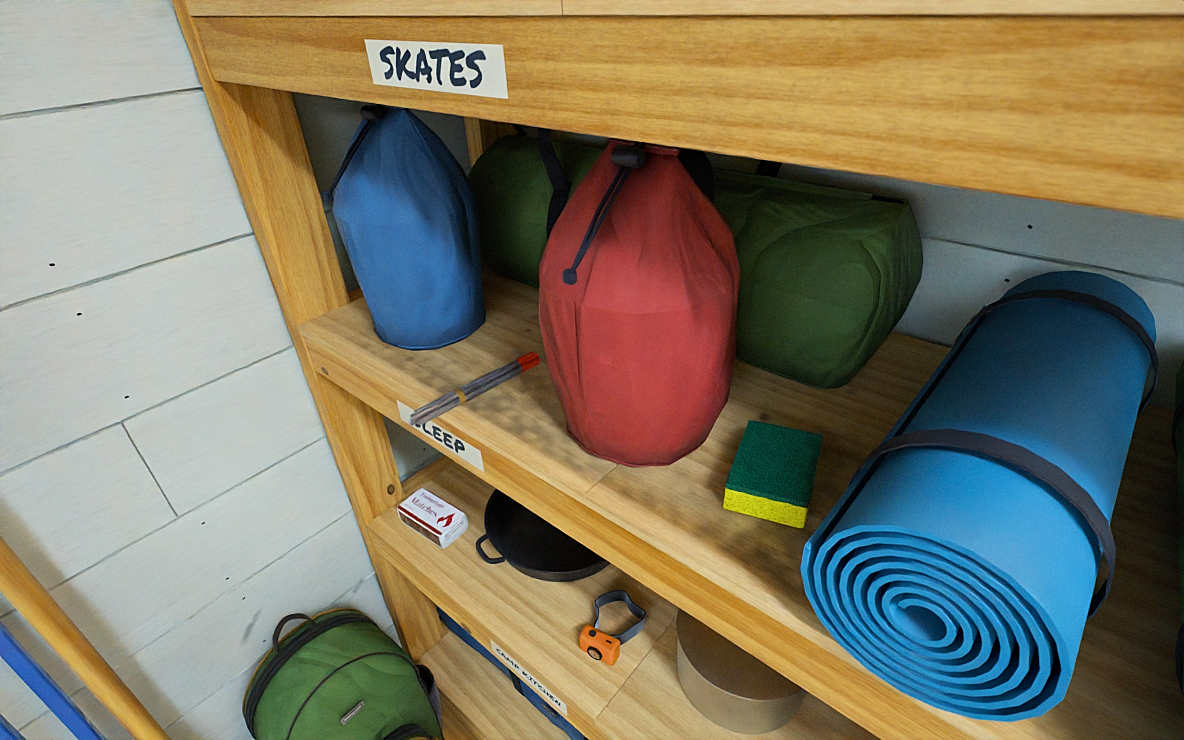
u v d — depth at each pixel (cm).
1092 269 63.2
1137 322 50.7
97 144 67.2
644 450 55.7
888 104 25.8
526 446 61.8
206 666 101.2
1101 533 34.1
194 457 87.5
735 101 30.1
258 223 78.6
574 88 36.2
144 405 80.0
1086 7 20.5
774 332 64.5
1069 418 40.5
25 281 66.5
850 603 39.0
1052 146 22.9
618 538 55.7
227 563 97.5
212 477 90.6
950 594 33.3
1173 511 51.2
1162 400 64.2
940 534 32.4
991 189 24.8
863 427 62.1
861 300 57.3
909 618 37.3
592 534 58.4
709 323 50.0
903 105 25.5
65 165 65.7
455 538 105.5
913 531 33.2
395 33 44.6
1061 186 23.2
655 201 46.6
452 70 42.3
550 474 58.3
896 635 37.3
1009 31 22.2
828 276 58.5
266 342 89.8
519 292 92.3
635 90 33.5
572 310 50.4
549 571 93.6
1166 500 52.2
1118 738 36.6
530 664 86.0
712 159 85.9
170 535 88.8
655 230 46.6
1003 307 57.9
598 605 92.7
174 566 90.9
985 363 47.7
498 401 68.6
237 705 108.9
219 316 83.4
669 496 55.1
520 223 83.3
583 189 49.9
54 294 69.0
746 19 28.1
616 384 51.7
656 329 48.4
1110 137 21.7
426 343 77.5
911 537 33.8
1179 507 44.6
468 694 129.0
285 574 107.1
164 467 84.7
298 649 100.5
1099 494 37.5
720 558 49.0
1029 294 54.5
